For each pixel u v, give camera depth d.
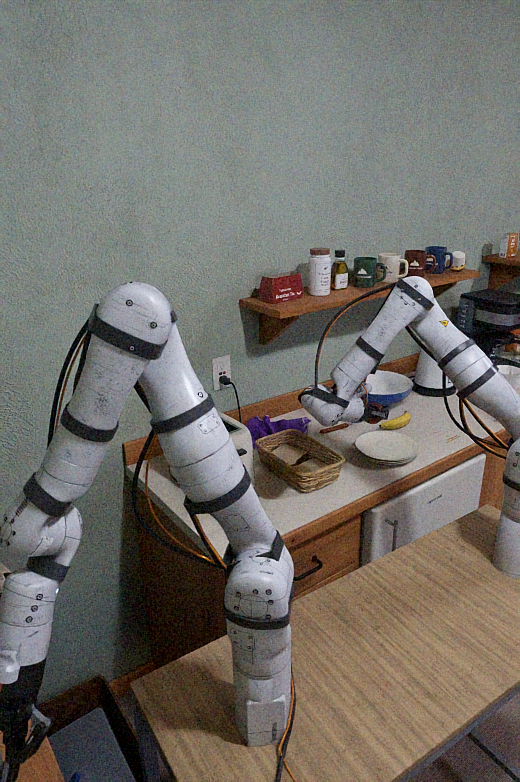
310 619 1.123
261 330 1.899
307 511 1.494
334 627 1.102
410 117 2.044
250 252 1.800
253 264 1.820
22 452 1.544
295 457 1.701
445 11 1.994
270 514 1.484
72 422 0.687
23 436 1.532
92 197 1.454
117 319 0.650
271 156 1.741
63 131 1.366
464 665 1.013
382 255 2.055
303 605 1.159
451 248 2.416
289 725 0.880
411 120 2.051
